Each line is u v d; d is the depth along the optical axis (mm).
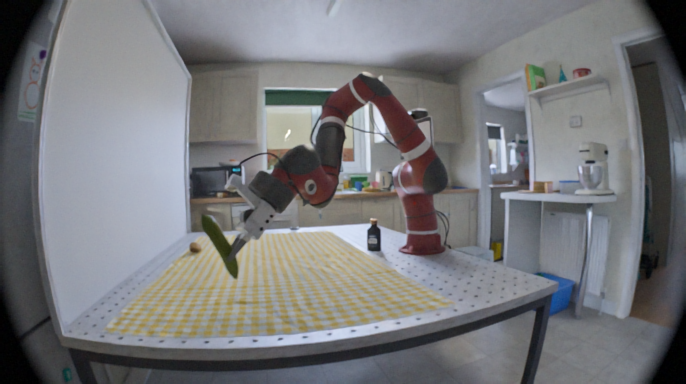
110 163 821
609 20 1447
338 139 997
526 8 1934
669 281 1743
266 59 3246
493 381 1290
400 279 965
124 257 900
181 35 2346
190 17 2068
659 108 2136
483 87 3128
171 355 498
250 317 683
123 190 933
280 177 743
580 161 2011
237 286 902
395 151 3738
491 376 1339
